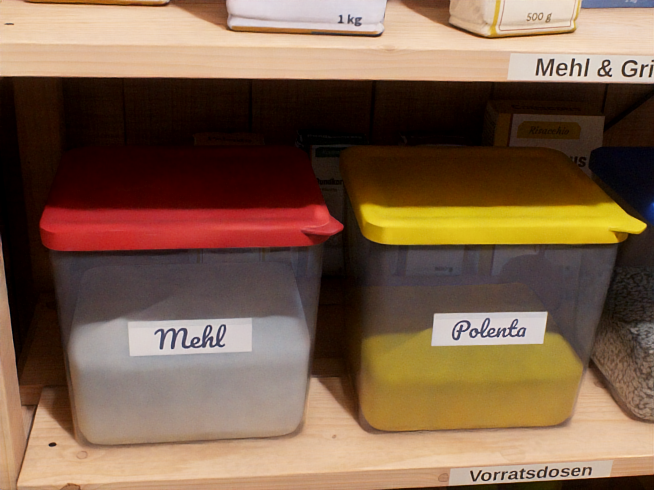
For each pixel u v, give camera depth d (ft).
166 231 2.041
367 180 2.372
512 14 1.930
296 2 1.858
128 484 2.222
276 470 2.278
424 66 1.861
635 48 1.932
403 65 1.855
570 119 3.078
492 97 3.302
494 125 3.089
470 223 2.146
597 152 2.669
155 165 2.429
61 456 2.287
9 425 2.143
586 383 2.702
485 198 2.322
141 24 1.920
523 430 2.477
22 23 1.879
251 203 2.221
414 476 2.329
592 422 2.524
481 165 2.547
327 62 1.832
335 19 1.878
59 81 2.969
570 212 2.263
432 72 1.869
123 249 2.045
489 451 2.386
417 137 3.114
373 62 1.844
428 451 2.375
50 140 2.972
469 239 2.153
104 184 2.289
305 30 1.890
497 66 1.882
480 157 2.609
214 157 2.506
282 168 2.452
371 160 2.543
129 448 2.329
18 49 1.742
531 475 2.374
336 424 2.463
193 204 2.198
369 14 1.878
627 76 1.924
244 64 1.811
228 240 2.073
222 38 1.833
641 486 3.983
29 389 2.569
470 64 1.872
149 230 2.037
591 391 2.665
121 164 2.424
